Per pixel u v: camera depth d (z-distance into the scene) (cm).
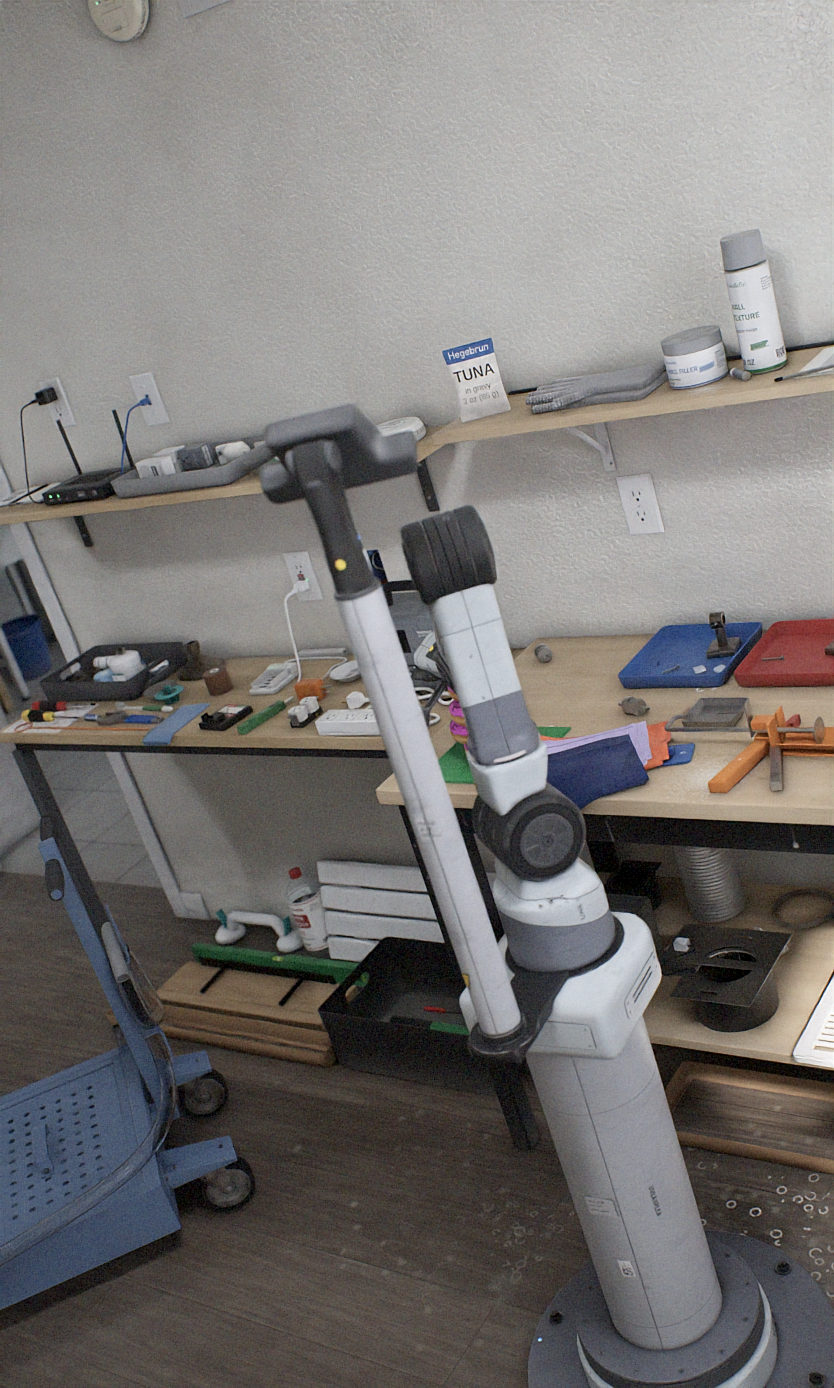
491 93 240.7
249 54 261.4
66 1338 268.6
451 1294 251.1
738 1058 284.8
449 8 237.4
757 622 259.3
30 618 661.5
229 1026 345.2
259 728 295.9
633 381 235.6
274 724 295.5
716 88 221.1
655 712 244.5
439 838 166.9
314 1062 322.1
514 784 180.4
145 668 335.6
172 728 309.5
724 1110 271.1
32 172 302.5
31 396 335.8
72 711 339.9
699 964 249.9
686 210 232.8
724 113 222.3
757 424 244.1
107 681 334.8
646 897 264.7
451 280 261.9
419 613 281.8
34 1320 275.4
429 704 213.9
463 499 284.3
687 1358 208.3
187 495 289.8
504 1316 243.3
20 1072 356.4
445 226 257.2
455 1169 279.5
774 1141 260.2
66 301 315.2
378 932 349.7
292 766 350.3
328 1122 303.8
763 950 248.4
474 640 173.8
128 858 450.6
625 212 238.4
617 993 183.5
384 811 340.6
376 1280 259.2
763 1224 245.1
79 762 539.3
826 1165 249.6
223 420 307.7
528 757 179.9
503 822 181.6
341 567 154.3
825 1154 253.8
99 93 283.4
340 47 251.2
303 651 326.8
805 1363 212.9
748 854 289.4
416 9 240.5
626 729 238.1
